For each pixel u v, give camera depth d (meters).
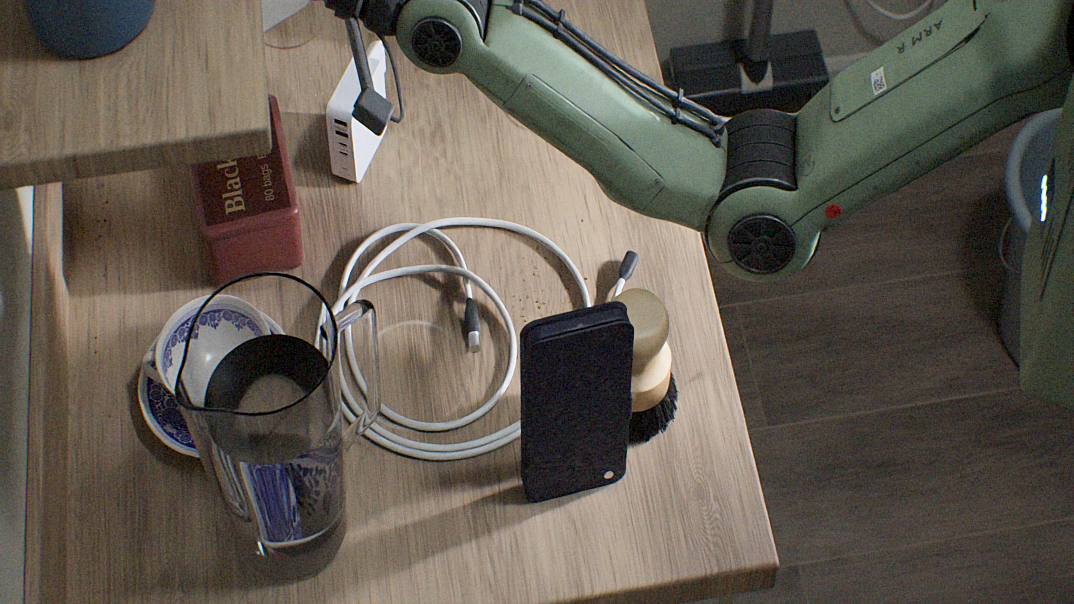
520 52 1.282
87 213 1.562
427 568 1.367
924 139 1.265
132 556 1.373
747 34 2.770
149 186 1.579
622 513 1.395
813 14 2.765
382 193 1.575
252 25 1.042
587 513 1.395
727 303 2.641
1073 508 2.447
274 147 1.520
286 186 1.496
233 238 1.481
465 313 1.487
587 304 1.500
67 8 0.997
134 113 1.003
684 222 1.348
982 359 2.586
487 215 1.562
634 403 1.404
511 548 1.377
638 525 1.389
